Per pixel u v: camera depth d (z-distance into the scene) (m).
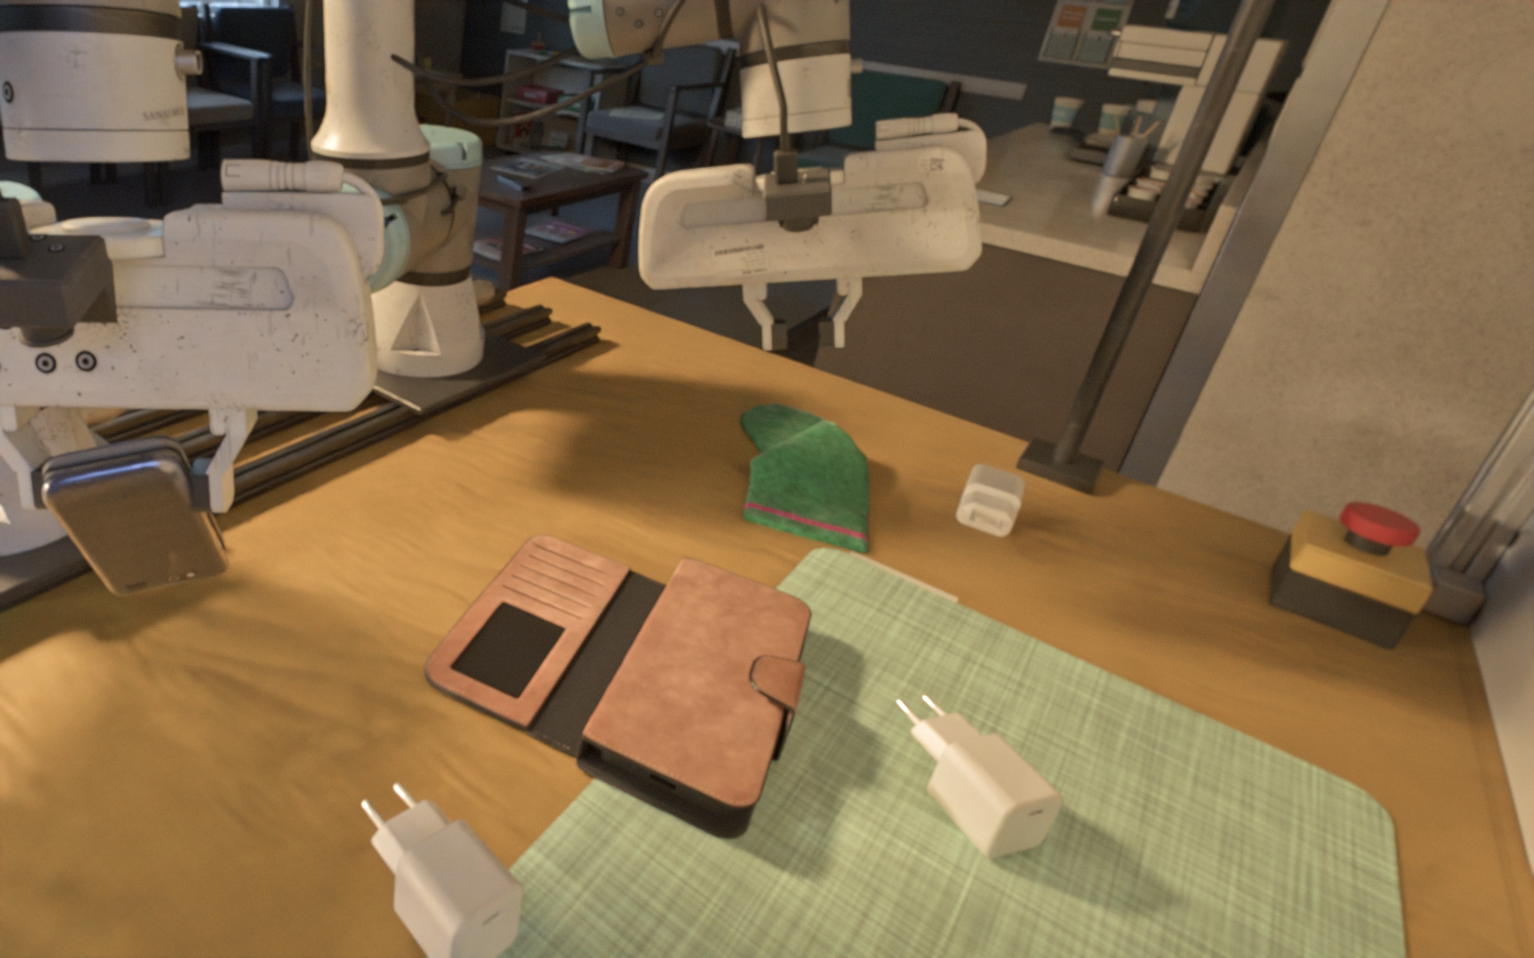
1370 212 1.145
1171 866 0.460
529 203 3.341
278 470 0.693
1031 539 0.726
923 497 0.771
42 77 0.301
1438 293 1.124
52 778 0.452
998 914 0.428
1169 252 1.464
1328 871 0.465
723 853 0.444
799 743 0.512
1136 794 0.499
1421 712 0.582
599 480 0.751
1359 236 1.157
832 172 0.553
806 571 0.659
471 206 0.810
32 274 0.270
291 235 0.328
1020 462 0.826
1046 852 0.461
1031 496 0.788
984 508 0.705
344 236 0.332
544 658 0.550
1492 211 1.077
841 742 0.515
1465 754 0.551
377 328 0.836
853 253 0.565
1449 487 1.164
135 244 0.321
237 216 0.328
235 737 0.484
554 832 0.447
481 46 6.235
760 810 0.469
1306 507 1.263
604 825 0.453
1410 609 0.623
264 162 0.336
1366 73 1.115
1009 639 0.609
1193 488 1.343
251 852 0.425
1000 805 0.441
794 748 0.508
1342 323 1.189
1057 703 0.558
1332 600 0.649
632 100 5.459
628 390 0.911
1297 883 0.457
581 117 5.190
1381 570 0.628
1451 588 0.668
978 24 4.308
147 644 0.540
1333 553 0.642
